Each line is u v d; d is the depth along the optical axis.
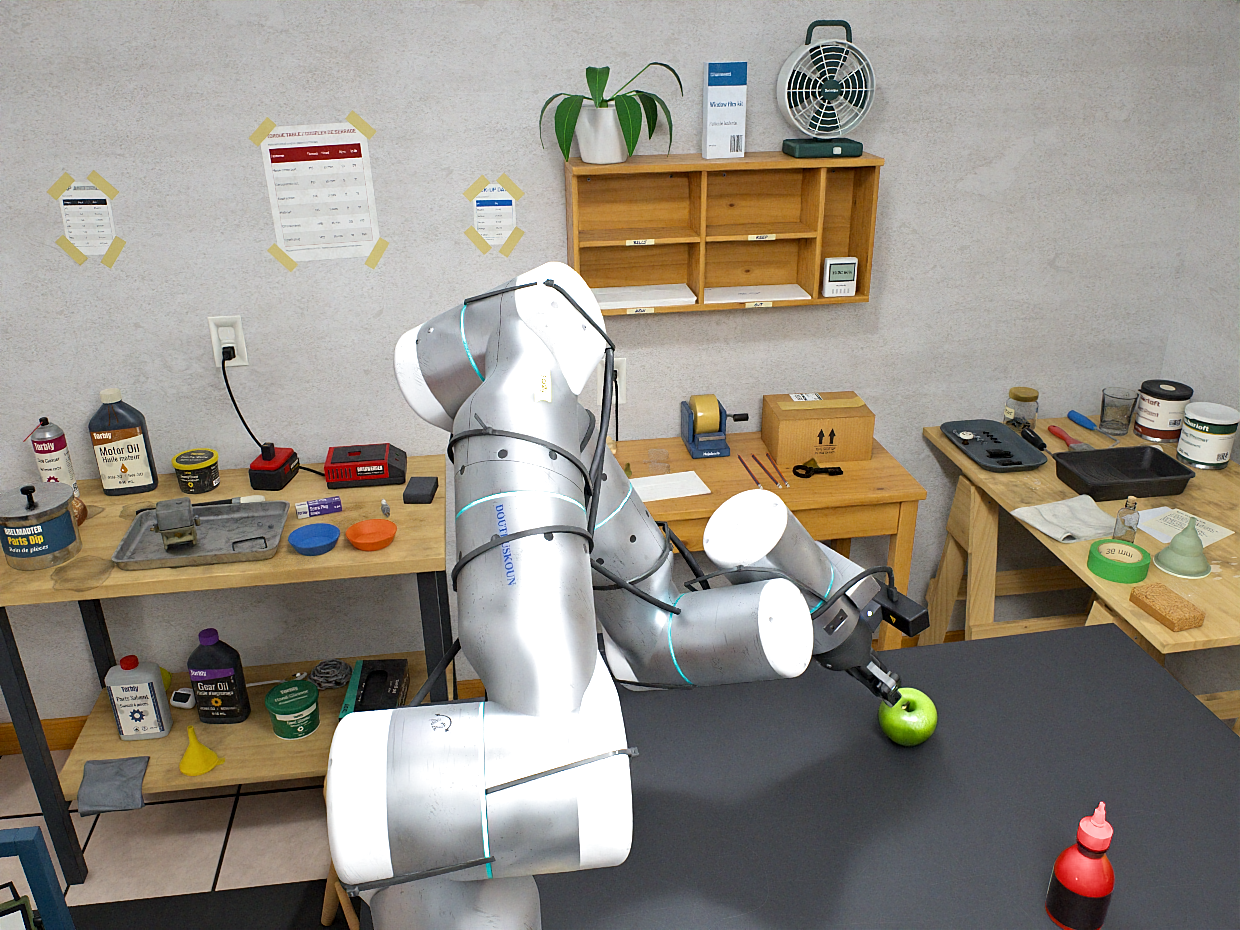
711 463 2.302
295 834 2.297
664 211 2.234
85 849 2.254
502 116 2.119
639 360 2.387
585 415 0.978
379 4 1.996
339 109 2.064
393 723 0.686
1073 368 2.574
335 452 2.251
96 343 2.179
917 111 2.246
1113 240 2.446
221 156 2.065
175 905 2.106
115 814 2.354
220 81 2.008
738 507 1.078
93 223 2.078
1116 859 1.133
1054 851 1.146
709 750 1.314
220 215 2.112
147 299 2.158
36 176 2.025
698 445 2.311
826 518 2.167
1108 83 2.285
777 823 1.194
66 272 2.110
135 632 2.474
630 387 2.411
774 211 2.272
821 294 2.276
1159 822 1.183
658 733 1.347
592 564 0.972
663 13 2.084
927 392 2.538
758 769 1.280
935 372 2.518
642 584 1.014
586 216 2.213
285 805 2.382
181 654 2.518
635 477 2.238
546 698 0.696
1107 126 2.326
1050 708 1.382
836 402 2.334
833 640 1.122
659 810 1.217
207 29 1.967
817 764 1.287
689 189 2.213
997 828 1.181
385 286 2.226
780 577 1.051
